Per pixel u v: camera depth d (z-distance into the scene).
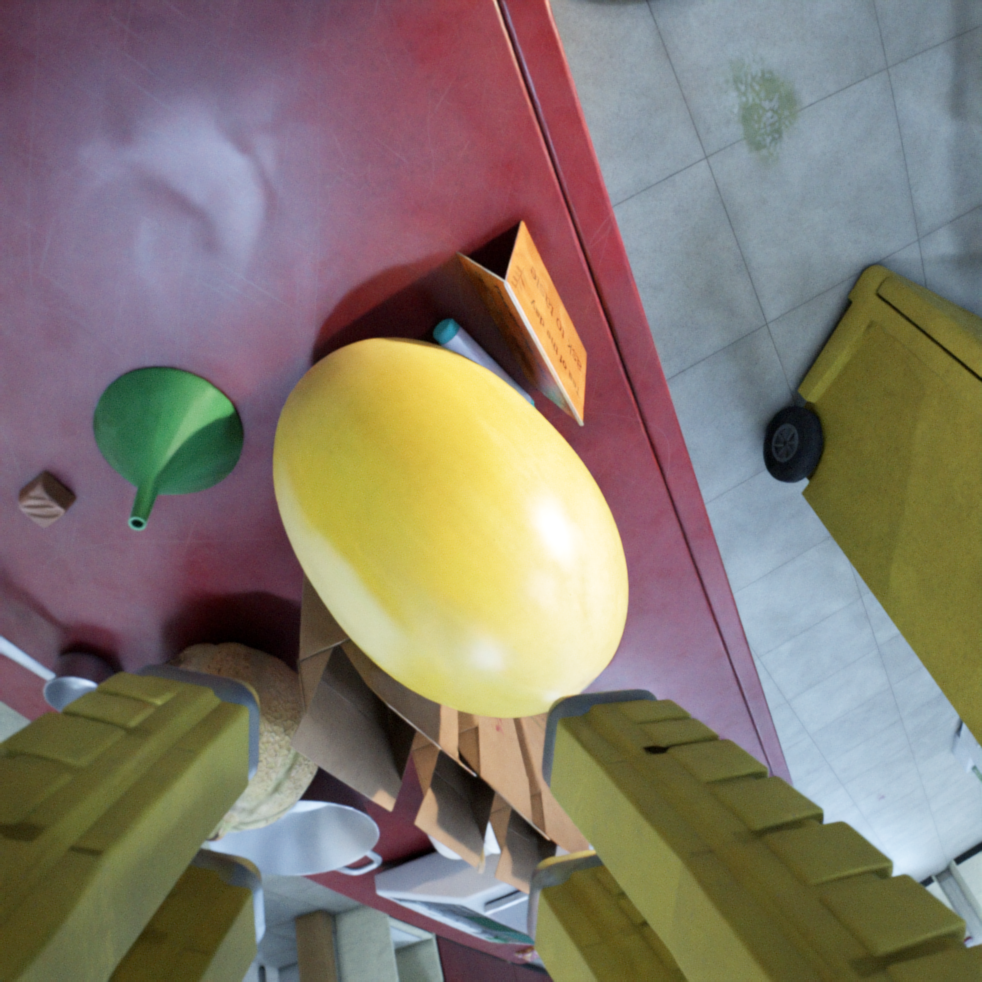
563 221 0.393
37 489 0.334
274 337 0.363
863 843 0.072
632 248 1.422
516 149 0.359
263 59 0.286
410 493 0.280
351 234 0.350
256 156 0.309
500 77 0.335
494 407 0.321
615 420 0.488
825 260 1.624
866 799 4.048
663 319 1.549
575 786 0.092
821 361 1.730
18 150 0.255
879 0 1.303
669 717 0.102
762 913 0.061
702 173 1.385
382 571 0.274
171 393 0.342
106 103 0.264
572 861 0.105
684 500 0.560
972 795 5.107
